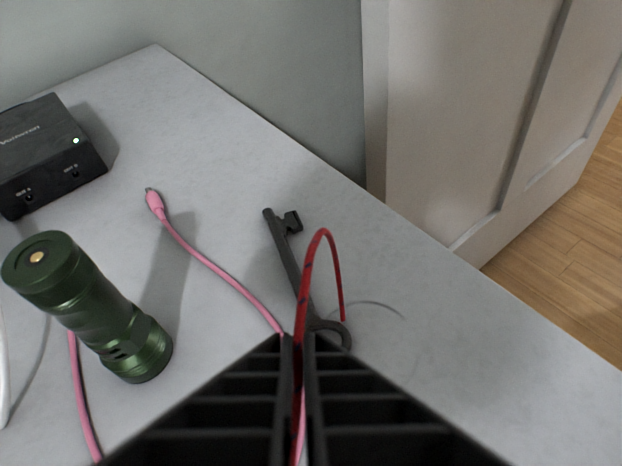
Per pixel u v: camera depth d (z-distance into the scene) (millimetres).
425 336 225
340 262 266
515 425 191
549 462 180
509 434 189
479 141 686
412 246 266
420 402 79
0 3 431
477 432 191
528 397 198
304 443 198
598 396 194
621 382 197
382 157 517
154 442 68
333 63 768
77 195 349
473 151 694
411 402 80
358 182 1045
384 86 439
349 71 806
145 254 293
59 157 329
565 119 900
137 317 210
